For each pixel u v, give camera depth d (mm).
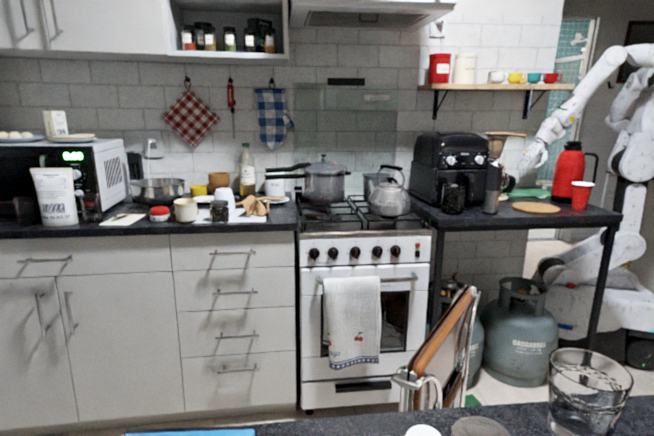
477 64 2059
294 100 1995
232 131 1976
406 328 1712
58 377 1611
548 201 1931
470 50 2037
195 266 1562
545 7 2036
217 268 1574
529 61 2087
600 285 1796
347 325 1595
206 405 1724
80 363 1607
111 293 1549
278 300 1641
